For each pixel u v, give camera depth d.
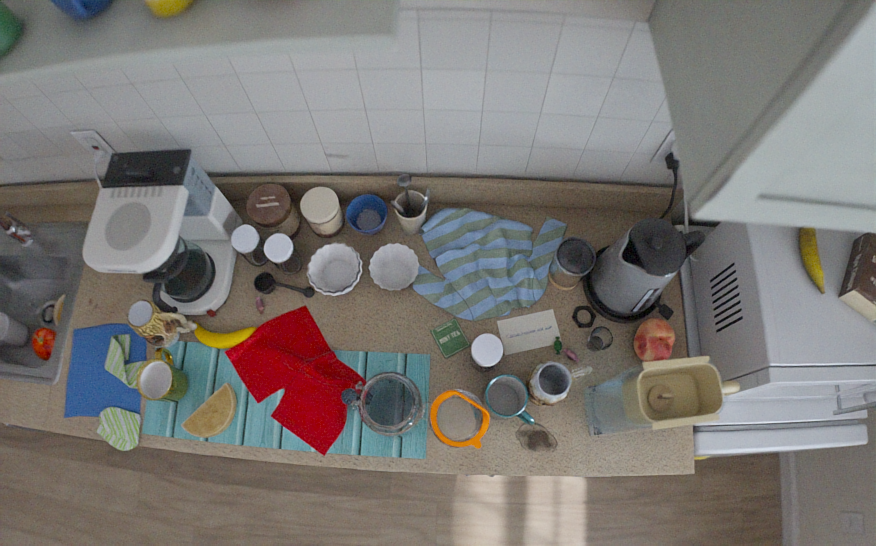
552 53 0.754
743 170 0.458
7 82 0.540
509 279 1.097
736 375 0.907
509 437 1.012
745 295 0.888
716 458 1.810
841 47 0.293
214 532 1.796
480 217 1.155
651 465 0.978
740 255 0.909
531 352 1.066
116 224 0.865
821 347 0.801
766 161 0.439
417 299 1.114
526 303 1.084
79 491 1.851
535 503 1.797
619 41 0.714
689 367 0.839
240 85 0.852
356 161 1.084
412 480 1.843
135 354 1.095
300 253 1.161
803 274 0.847
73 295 1.147
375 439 1.018
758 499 1.745
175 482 1.861
